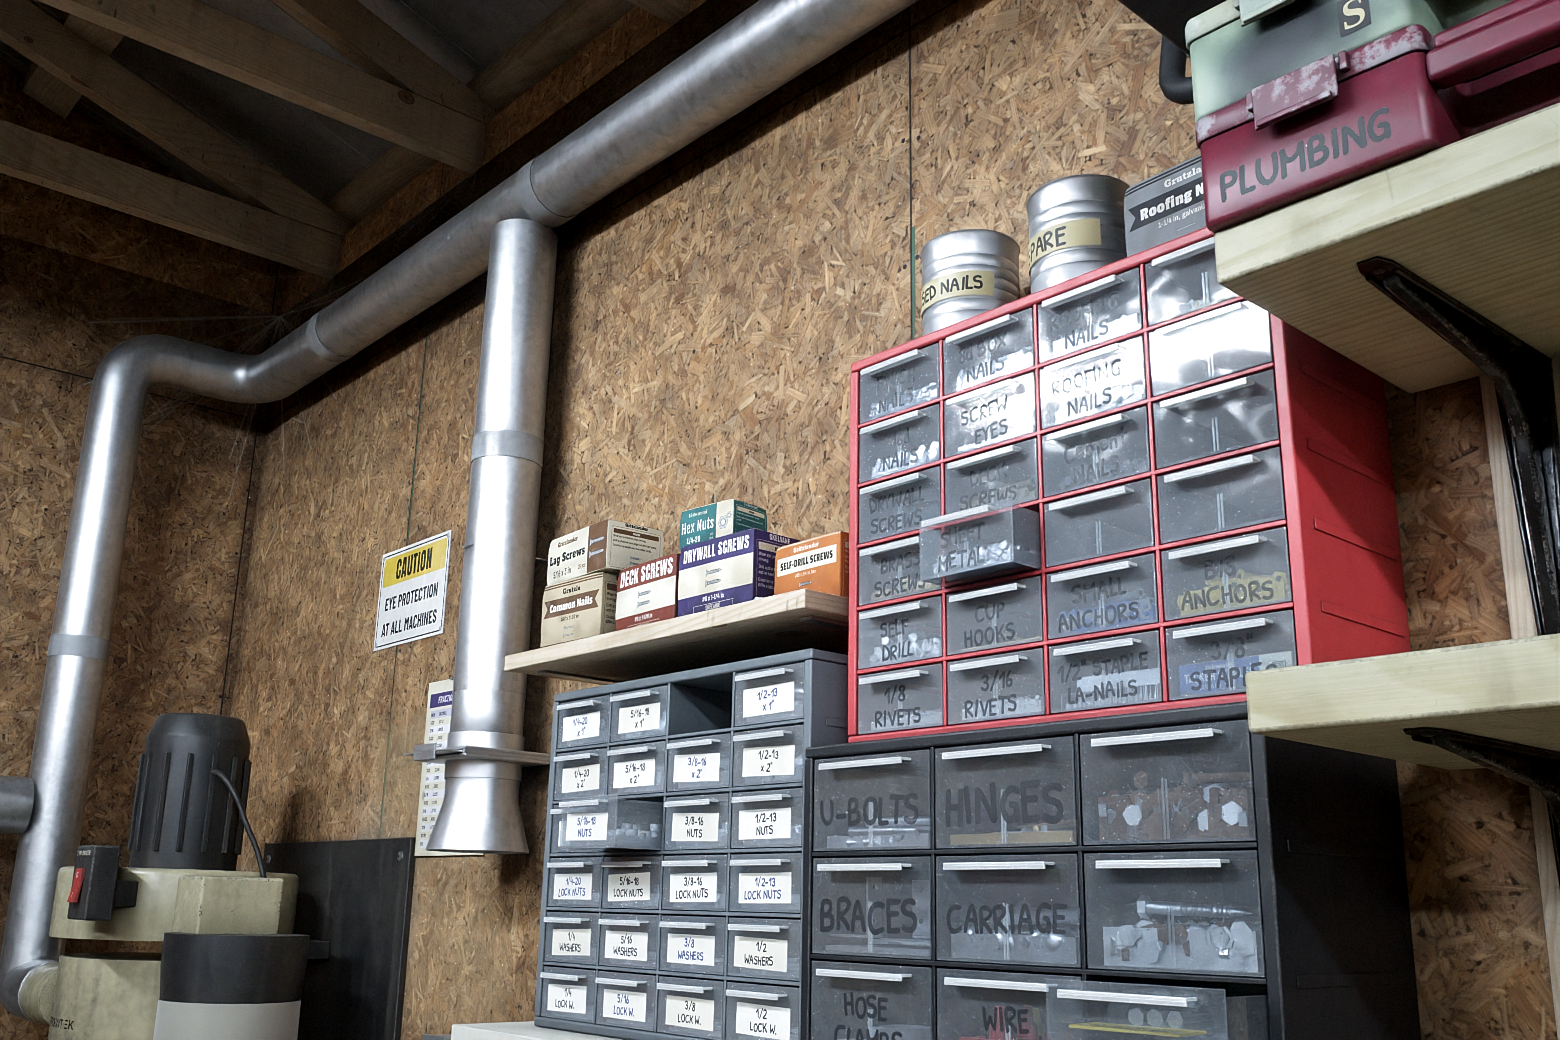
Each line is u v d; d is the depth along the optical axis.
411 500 2.453
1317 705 0.794
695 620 1.428
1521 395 0.991
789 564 1.418
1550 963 0.931
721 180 1.906
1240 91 0.910
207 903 2.059
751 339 1.783
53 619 2.723
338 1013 2.264
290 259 2.881
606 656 1.587
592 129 1.952
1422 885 1.023
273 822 2.642
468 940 2.023
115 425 2.688
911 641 1.260
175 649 2.872
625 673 1.701
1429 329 0.962
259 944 1.998
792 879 1.422
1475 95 0.841
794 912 1.415
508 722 1.920
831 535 1.376
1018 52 1.515
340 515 2.680
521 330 2.062
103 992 2.097
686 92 1.802
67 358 2.832
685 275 1.928
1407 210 0.810
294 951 2.044
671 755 1.485
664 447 1.885
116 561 2.654
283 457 2.975
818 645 1.492
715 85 1.769
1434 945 1.008
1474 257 0.856
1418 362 1.020
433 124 2.447
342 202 2.935
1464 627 1.036
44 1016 2.216
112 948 2.684
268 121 2.814
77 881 2.048
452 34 2.460
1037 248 1.254
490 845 1.849
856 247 1.660
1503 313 0.934
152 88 2.741
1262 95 0.878
